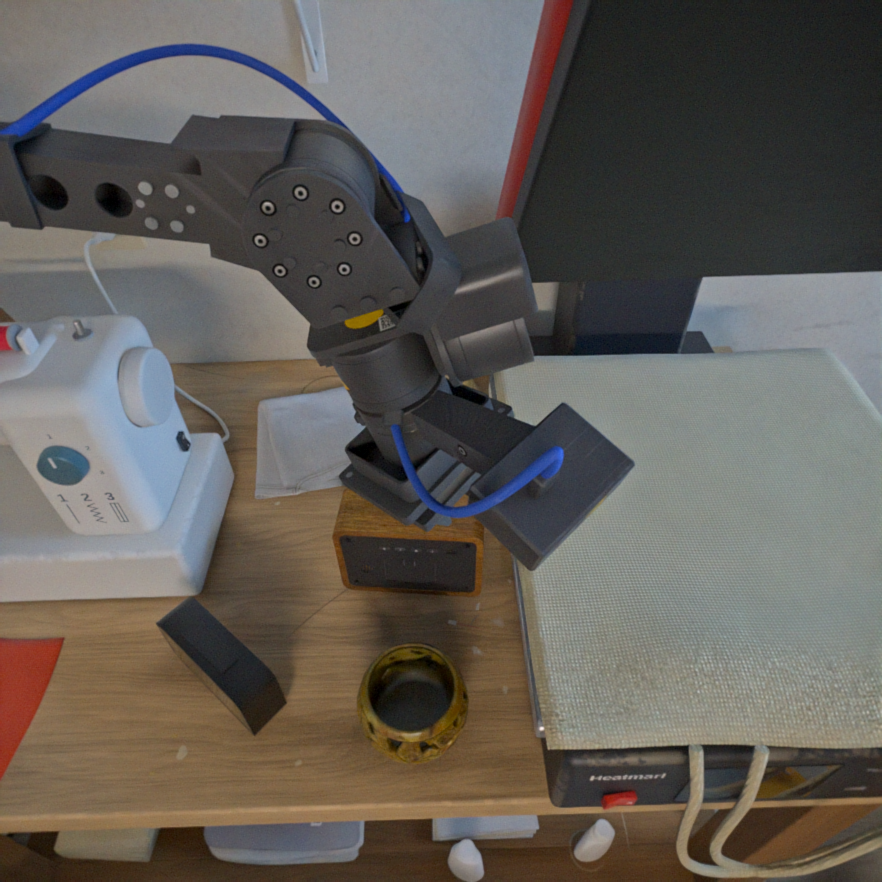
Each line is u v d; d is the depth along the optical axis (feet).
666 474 1.848
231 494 2.559
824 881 3.718
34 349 1.773
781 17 0.790
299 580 2.251
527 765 1.783
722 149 1.105
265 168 0.875
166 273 2.888
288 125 0.938
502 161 2.572
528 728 1.857
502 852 3.248
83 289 2.935
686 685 1.362
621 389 2.132
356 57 2.298
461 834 3.221
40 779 1.784
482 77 2.354
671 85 0.920
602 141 1.067
